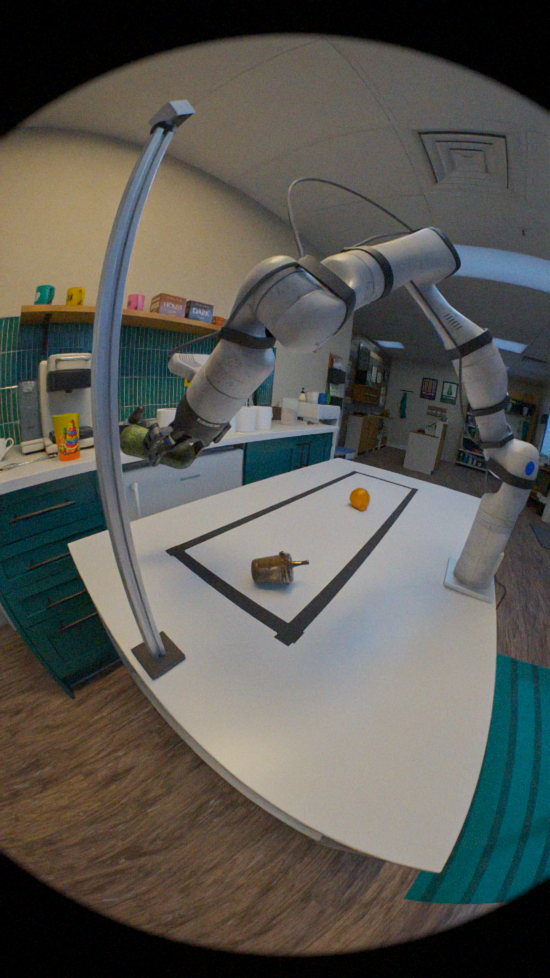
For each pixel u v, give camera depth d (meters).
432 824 0.102
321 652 0.351
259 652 0.341
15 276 0.417
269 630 0.383
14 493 0.433
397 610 0.441
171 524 0.654
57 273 0.567
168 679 0.273
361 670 0.321
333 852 0.286
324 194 1.001
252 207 1.122
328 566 0.561
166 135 0.069
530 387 4.556
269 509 0.806
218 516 0.728
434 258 0.238
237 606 0.424
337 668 0.324
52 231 0.426
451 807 0.116
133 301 0.831
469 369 0.349
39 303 0.509
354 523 0.771
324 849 0.299
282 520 0.747
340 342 2.593
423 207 0.915
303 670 0.319
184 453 0.425
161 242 0.864
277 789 0.162
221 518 0.719
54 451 0.591
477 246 1.109
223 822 0.371
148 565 0.487
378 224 1.250
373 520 0.802
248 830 0.356
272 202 1.124
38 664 0.678
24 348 0.608
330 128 0.416
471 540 0.486
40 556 0.525
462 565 0.504
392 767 0.182
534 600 1.386
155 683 0.262
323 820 0.128
